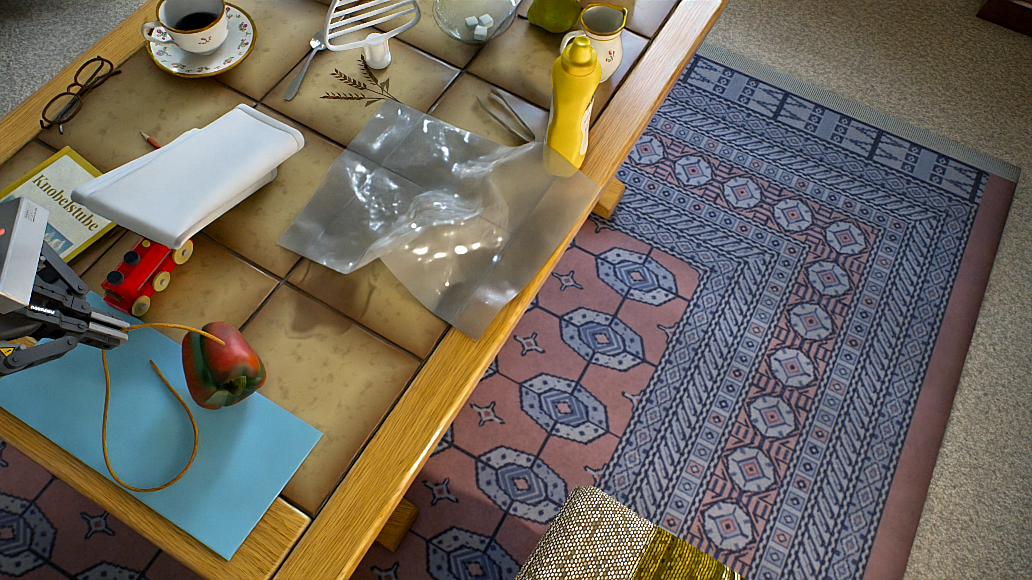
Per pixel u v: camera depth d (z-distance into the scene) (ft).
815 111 5.912
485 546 4.271
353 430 2.674
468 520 4.335
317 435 2.649
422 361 2.819
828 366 4.882
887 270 5.245
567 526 3.036
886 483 4.534
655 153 5.656
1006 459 4.661
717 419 4.682
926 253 5.324
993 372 4.935
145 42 3.515
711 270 5.190
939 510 4.495
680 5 3.768
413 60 3.523
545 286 5.080
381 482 2.590
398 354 2.818
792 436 4.649
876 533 4.393
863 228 5.405
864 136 5.810
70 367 2.734
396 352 2.822
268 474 2.579
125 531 4.237
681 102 5.905
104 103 3.328
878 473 4.561
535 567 2.962
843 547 4.348
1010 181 5.655
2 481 4.342
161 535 2.483
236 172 2.832
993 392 4.868
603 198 5.259
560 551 2.979
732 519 4.396
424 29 3.622
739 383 4.801
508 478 4.457
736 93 5.971
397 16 3.341
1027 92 6.120
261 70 3.457
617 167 3.319
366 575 4.175
